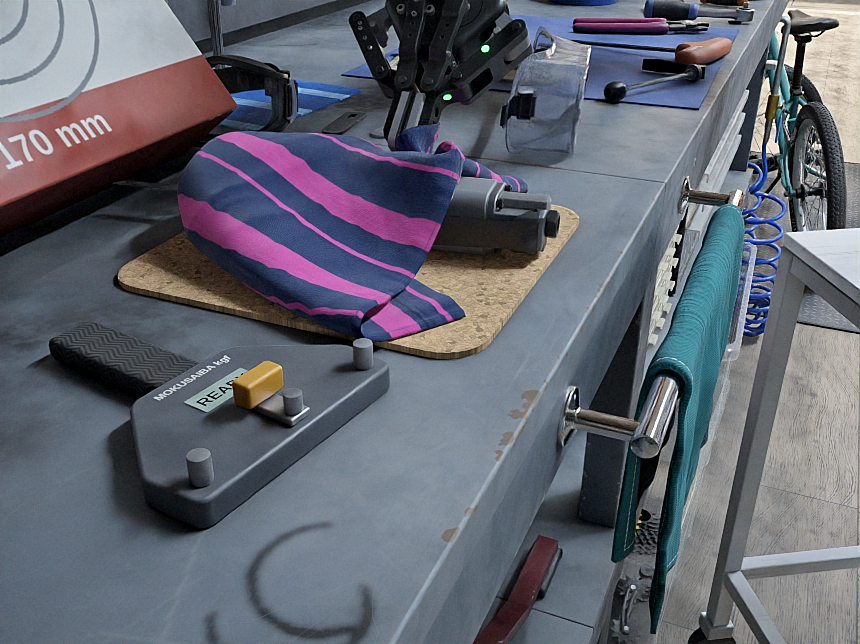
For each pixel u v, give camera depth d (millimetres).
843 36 5989
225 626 289
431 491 349
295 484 353
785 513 1729
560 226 581
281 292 465
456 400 406
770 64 2008
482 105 864
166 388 389
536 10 1356
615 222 597
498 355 442
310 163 539
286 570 311
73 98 564
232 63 714
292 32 1197
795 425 1990
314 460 366
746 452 1215
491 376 424
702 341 561
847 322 2409
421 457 368
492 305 481
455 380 421
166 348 448
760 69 2027
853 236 1070
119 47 612
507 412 397
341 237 512
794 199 2782
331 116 829
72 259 543
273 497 346
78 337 431
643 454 464
